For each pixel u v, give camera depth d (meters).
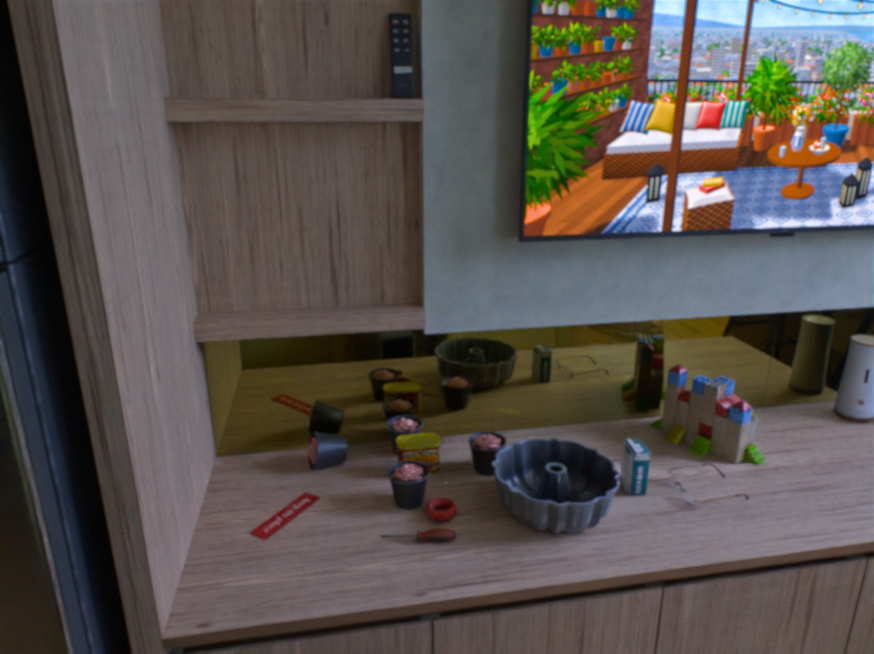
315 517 1.322
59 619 0.875
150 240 1.084
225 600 1.096
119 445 0.907
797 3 1.360
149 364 1.035
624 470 1.406
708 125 1.406
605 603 1.173
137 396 0.962
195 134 1.327
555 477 1.304
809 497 1.391
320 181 1.403
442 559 1.197
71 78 0.774
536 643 1.172
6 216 0.782
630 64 1.333
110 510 0.935
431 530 1.241
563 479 1.309
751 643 1.277
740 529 1.283
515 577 1.150
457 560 1.194
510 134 1.397
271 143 1.360
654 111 1.374
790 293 1.656
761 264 1.614
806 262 1.636
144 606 0.993
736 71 1.380
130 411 0.925
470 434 1.667
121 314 0.910
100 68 0.881
